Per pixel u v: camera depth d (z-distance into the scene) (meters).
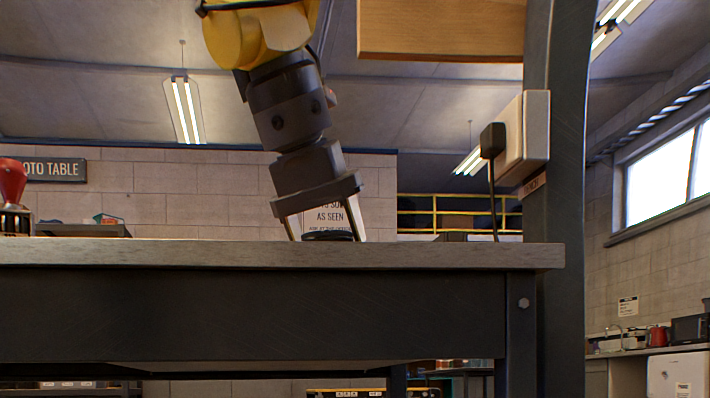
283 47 0.559
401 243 0.612
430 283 0.641
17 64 4.894
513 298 0.648
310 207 0.642
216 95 5.480
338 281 0.631
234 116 5.907
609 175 6.122
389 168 3.808
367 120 6.031
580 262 0.708
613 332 6.023
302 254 0.602
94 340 0.607
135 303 0.611
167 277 0.613
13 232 0.645
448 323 0.644
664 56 5.209
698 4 4.721
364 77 5.162
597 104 5.822
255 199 3.725
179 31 4.508
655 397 4.710
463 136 6.444
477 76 5.209
